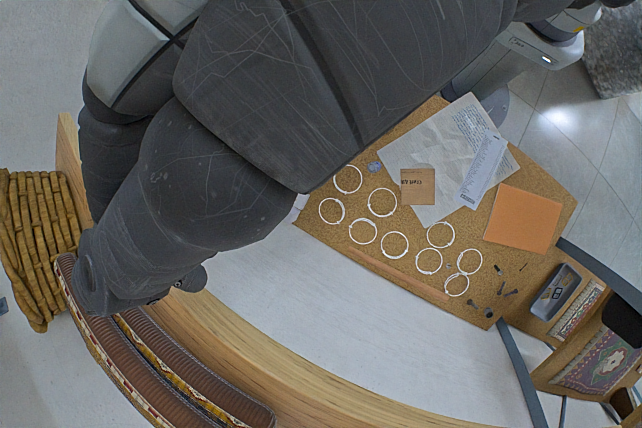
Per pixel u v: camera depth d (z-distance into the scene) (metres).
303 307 0.380
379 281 0.575
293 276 0.442
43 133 0.129
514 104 0.898
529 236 0.469
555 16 0.176
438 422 0.077
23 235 0.054
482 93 0.688
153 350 0.077
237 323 0.091
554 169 0.900
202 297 0.092
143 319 0.088
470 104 0.455
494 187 0.479
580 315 0.547
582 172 0.843
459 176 0.493
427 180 0.513
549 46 0.244
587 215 0.872
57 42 0.083
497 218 0.485
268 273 0.414
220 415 0.068
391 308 0.490
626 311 0.189
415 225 0.546
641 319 0.143
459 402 0.289
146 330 0.083
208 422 0.064
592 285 0.518
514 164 0.443
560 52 0.238
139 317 0.087
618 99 0.634
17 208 0.051
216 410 0.068
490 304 0.535
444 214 0.522
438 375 0.343
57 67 0.106
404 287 0.586
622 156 0.708
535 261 0.480
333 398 0.077
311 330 0.340
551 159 0.895
